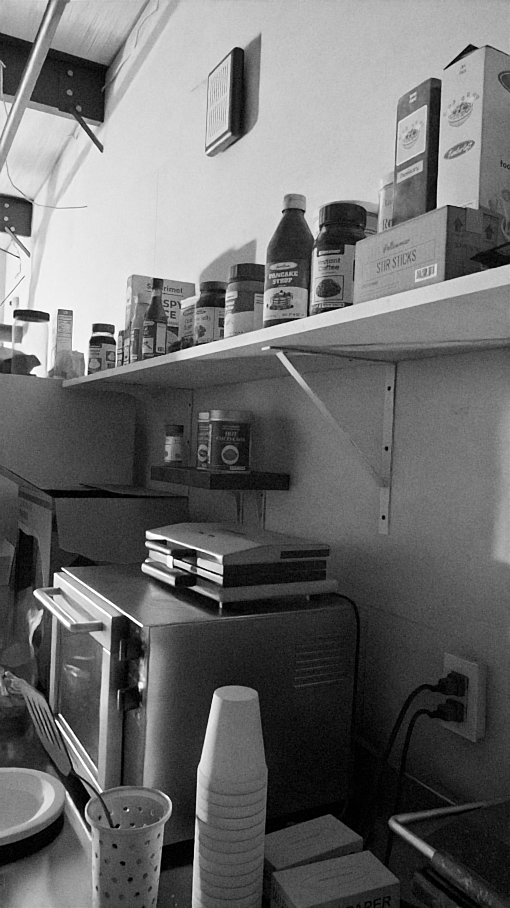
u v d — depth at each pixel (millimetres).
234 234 1835
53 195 3766
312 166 1514
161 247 2304
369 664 1287
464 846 740
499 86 830
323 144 1479
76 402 2222
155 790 941
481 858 719
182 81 2191
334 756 1158
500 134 833
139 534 1733
